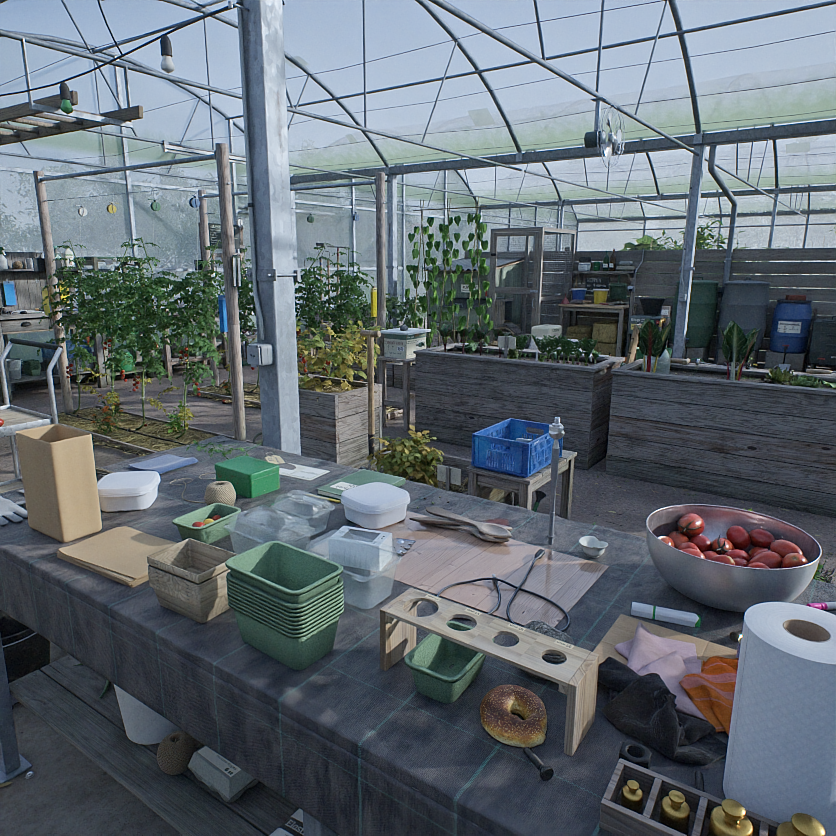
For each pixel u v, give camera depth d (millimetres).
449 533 1533
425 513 1657
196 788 1461
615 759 841
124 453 4846
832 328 7150
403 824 841
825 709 676
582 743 868
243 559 1094
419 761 835
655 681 916
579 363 4791
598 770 823
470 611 994
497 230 8611
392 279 9184
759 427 3802
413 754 847
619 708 912
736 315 7679
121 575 1300
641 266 8744
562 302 8903
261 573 1124
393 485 1831
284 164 2137
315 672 1015
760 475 3847
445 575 1328
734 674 973
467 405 4951
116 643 1214
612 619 1169
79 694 1776
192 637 1104
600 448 4661
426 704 942
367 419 3799
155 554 1199
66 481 1461
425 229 7259
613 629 1129
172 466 1990
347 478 1875
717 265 8206
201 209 6729
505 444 2993
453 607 1006
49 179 5330
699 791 750
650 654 1033
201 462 2072
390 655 1022
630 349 4508
